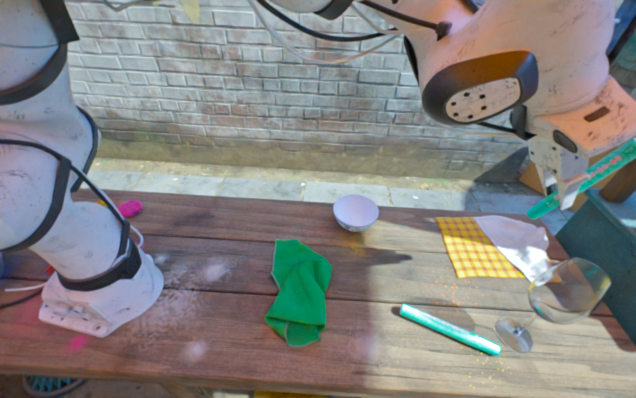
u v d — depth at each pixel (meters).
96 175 2.078
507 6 0.253
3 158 0.328
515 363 0.537
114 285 0.516
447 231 0.781
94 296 0.504
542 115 0.320
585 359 0.547
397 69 1.698
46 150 0.364
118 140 2.120
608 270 0.707
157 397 1.096
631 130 0.279
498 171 2.154
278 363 0.520
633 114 0.280
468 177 2.204
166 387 0.702
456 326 0.564
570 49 0.256
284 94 1.830
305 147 2.088
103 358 0.514
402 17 0.329
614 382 0.520
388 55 1.649
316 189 2.063
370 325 0.579
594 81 0.285
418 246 0.739
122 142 2.133
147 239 0.720
